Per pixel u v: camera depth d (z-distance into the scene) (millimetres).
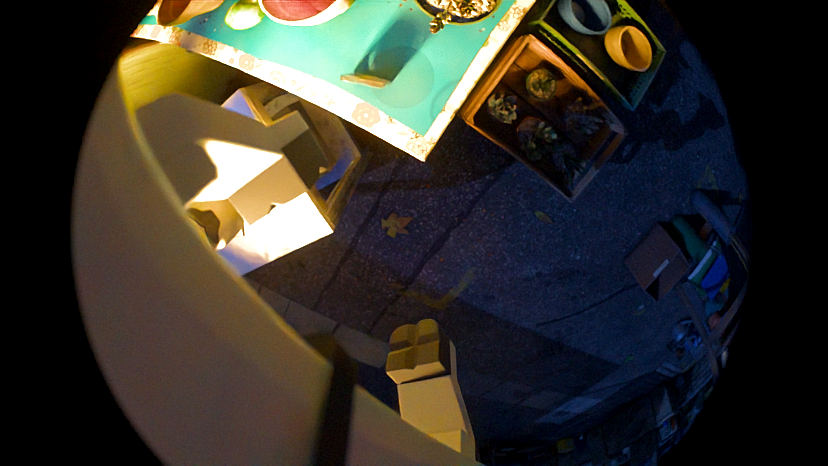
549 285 1485
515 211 1255
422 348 85
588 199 1194
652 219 1216
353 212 1303
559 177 914
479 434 2851
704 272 1020
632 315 1633
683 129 921
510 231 1312
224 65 785
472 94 804
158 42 386
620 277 1441
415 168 1176
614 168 1098
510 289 1509
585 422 2912
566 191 846
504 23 283
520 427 2754
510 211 1256
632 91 667
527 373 2003
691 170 1026
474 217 1284
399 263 1446
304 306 1676
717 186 1031
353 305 1636
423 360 81
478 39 297
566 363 1937
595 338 1763
